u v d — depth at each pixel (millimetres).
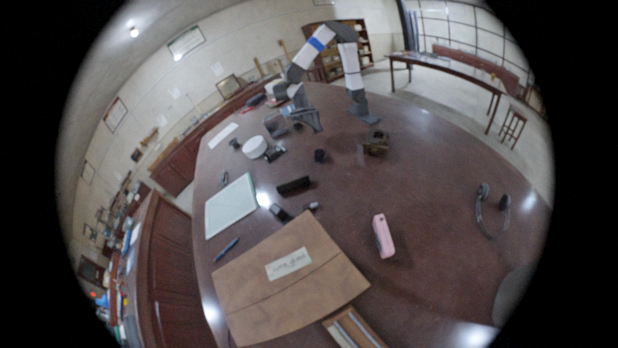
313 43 370
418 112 531
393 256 270
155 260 767
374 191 393
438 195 304
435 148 392
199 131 2309
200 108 2628
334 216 390
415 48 2847
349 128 603
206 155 986
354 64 441
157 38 916
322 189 458
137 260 555
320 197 442
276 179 552
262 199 513
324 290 110
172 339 306
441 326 105
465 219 227
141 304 320
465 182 278
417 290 195
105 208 1627
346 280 111
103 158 1309
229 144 832
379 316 193
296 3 1992
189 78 2093
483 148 289
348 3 2327
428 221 280
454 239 218
